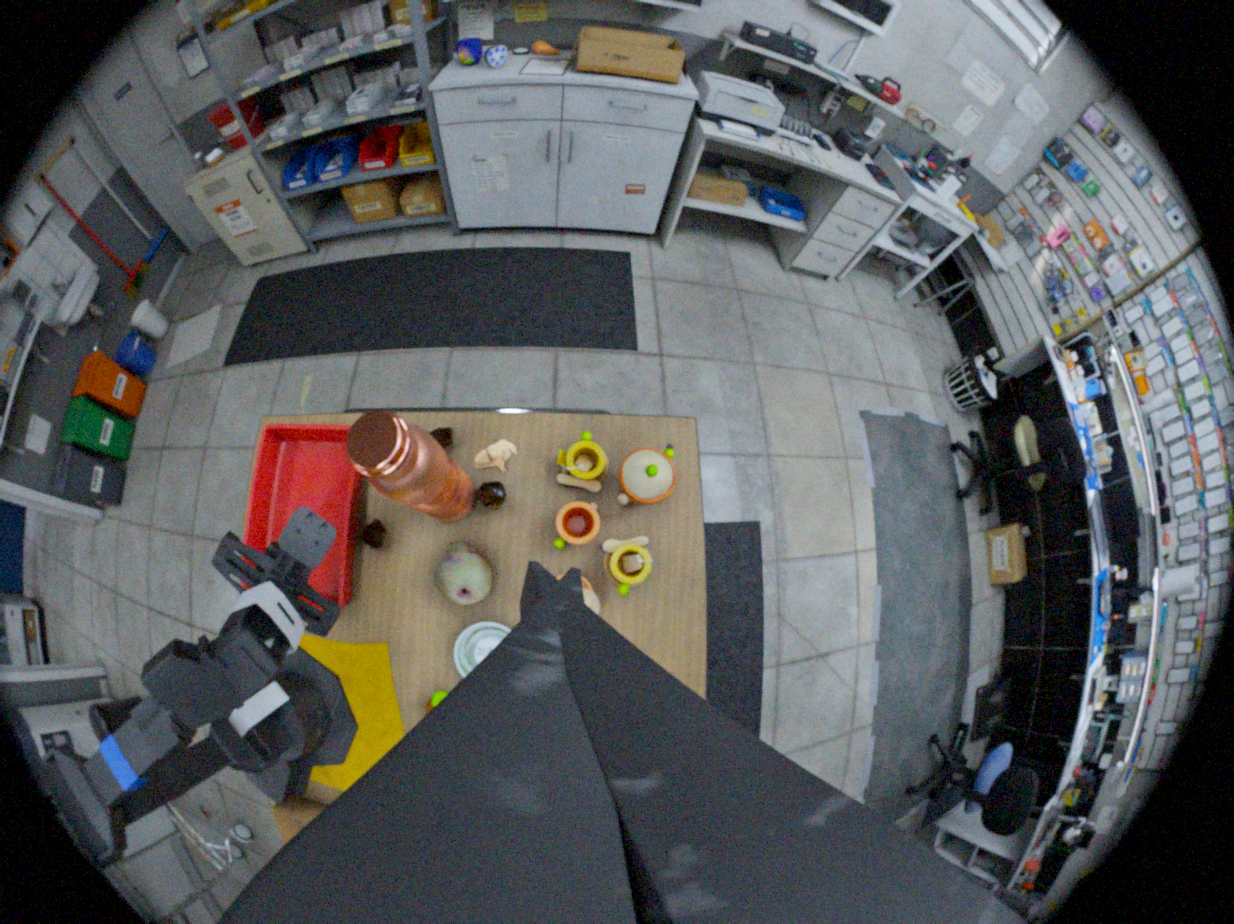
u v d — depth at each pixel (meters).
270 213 1.268
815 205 1.508
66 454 0.713
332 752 0.396
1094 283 0.722
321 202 1.596
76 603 0.856
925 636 1.439
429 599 0.494
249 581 0.283
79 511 0.877
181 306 1.495
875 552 1.529
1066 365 1.037
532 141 1.213
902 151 1.253
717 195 1.532
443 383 1.526
